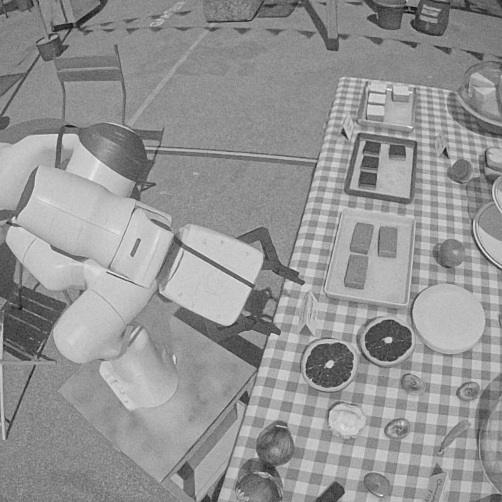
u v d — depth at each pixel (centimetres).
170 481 104.6
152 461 103.6
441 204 119.9
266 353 98.9
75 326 84.4
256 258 57.0
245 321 59.6
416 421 83.9
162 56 366.2
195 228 55.3
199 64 346.0
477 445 78.1
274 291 199.9
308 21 384.3
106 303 87.6
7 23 554.5
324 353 90.3
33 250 88.5
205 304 56.3
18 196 70.6
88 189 50.3
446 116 146.2
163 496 147.9
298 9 407.6
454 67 311.6
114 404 114.5
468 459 76.6
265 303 196.5
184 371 118.9
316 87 303.4
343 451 82.4
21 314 207.3
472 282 102.7
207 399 113.1
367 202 123.4
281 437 80.6
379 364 88.1
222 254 55.8
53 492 150.3
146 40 396.8
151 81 337.5
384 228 113.5
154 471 101.9
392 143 137.5
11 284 220.6
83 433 166.1
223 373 117.3
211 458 134.8
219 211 235.0
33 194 47.8
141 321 130.5
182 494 114.9
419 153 134.5
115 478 153.4
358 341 97.3
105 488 151.0
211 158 263.8
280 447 79.1
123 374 103.4
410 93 156.2
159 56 367.1
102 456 159.5
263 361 97.8
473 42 341.6
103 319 86.6
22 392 179.8
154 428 109.3
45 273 88.5
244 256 56.6
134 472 154.6
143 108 311.3
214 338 59.7
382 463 79.6
